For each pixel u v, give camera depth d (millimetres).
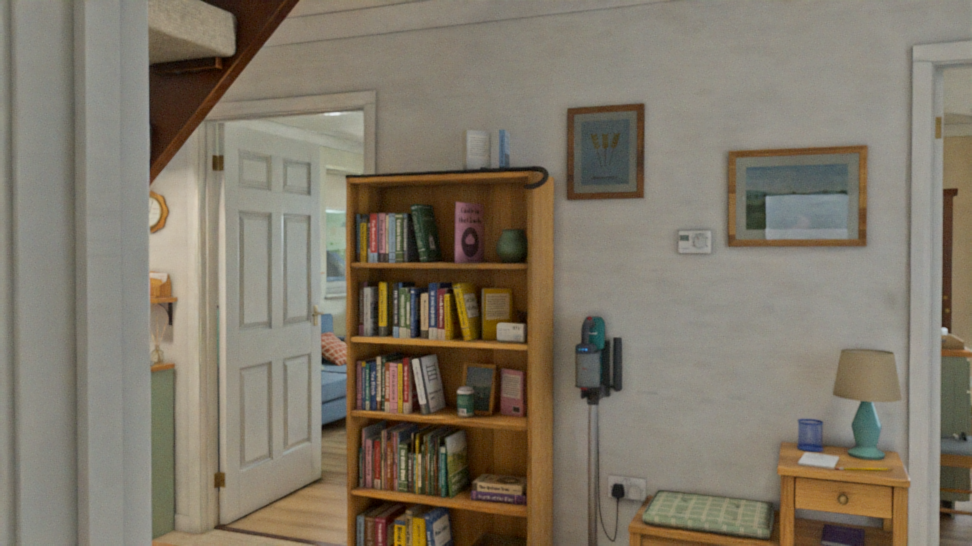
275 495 4432
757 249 2961
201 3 1533
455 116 3402
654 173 3096
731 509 2800
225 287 4017
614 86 3149
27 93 556
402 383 3239
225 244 4015
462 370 3374
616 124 3136
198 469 3930
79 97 589
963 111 6021
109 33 606
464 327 3145
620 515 3168
